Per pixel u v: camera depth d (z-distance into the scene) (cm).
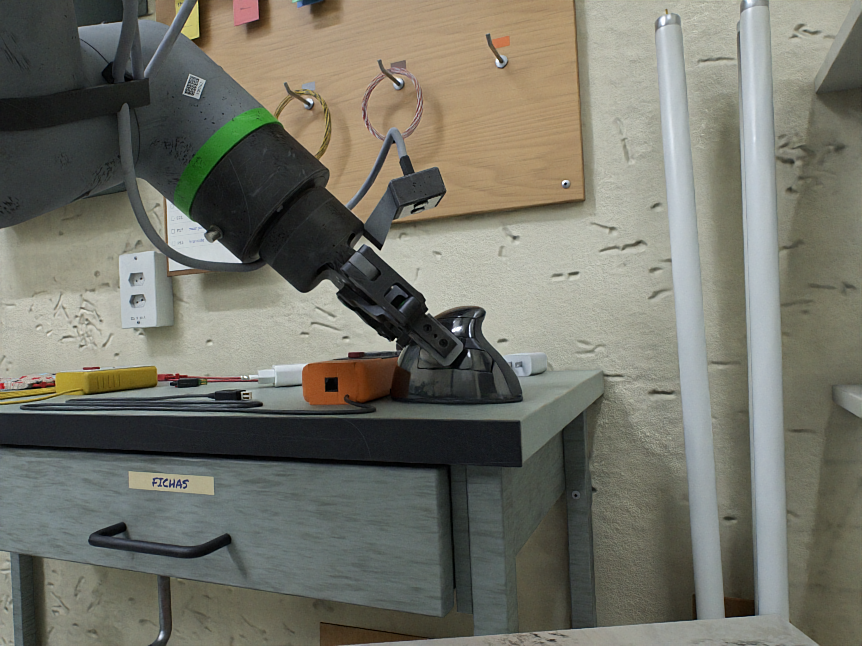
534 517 57.3
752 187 56.8
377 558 41.8
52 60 33.4
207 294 95.5
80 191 39.2
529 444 39.1
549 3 73.0
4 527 56.9
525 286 76.0
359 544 42.3
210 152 43.1
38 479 55.0
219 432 46.1
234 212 44.0
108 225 103.7
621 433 71.7
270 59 88.6
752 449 61.1
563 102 72.4
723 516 67.6
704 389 58.6
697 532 58.8
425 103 79.3
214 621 95.5
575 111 71.9
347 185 83.8
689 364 58.9
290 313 89.5
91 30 40.5
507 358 69.2
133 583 102.1
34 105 33.2
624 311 71.5
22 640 108.0
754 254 56.8
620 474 71.8
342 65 84.0
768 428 56.3
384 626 84.0
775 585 56.1
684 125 59.1
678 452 69.4
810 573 64.4
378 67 81.8
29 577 109.6
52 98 33.9
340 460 44.2
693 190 59.3
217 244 89.1
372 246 84.2
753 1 56.5
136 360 101.4
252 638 92.7
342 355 86.2
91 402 59.6
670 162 59.5
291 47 87.2
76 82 35.7
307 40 86.1
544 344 75.2
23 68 32.2
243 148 43.7
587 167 73.0
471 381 45.6
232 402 53.6
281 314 90.1
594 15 72.5
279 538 44.9
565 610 74.4
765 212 56.2
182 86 43.1
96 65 38.3
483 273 78.1
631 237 71.1
